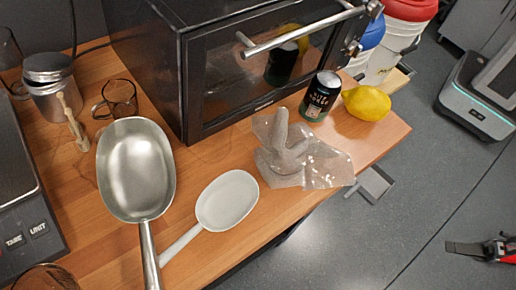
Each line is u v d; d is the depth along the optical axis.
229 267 0.462
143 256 0.413
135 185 0.506
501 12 1.828
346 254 1.346
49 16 0.628
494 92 1.595
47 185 0.502
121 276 0.429
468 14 2.057
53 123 0.577
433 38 2.432
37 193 0.435
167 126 0.592
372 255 1.348
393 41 1.035
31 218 0.423
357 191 1.539
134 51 0.541
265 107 0.605
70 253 0.441
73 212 0.479
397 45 1.050
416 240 1.398
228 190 0.505
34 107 0.597
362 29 0.608
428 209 1.499
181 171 0.536
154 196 0.501
